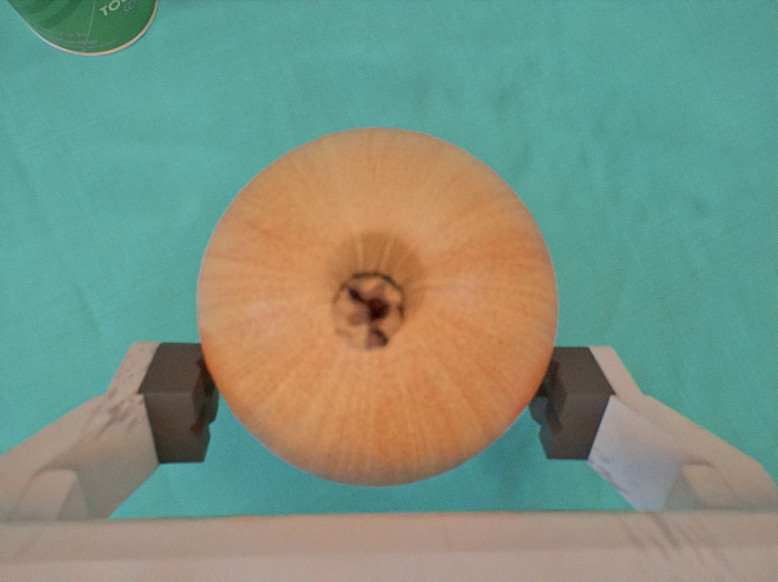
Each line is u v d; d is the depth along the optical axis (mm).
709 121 325
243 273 86
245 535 67
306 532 68
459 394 85
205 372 110
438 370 81
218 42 293
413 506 282
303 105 296
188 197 283
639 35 325
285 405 86
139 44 288
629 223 313
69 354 269
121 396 97
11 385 264
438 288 79
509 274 87
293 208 85
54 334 269
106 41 275
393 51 305
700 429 98
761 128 329
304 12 301
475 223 86
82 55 283
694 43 329
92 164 279
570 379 108
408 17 308
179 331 276
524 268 90
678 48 327
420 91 305
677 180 319
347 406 82
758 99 331
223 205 285
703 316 313
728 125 327
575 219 309
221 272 91
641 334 307
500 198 94
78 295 272
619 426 105
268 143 291
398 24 307
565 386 107
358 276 68
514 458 291
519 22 316
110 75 285
